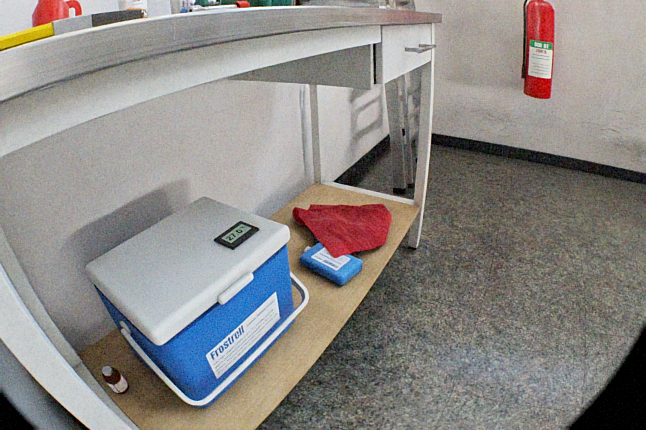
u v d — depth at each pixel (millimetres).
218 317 510
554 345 687
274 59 372
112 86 221
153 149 819
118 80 225
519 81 1765
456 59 1960
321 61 706
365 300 1035
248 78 835
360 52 651
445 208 1498
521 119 1832
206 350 493
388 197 1256
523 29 1547
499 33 1739
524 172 1738
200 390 488
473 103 1992
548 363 637
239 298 551
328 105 1521
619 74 1326
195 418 485
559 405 493
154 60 248
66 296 626
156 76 253
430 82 1010
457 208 1486
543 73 1502
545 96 1545
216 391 480
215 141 999
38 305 491
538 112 1749
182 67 273
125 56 204
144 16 605
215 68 304
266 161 1219
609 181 1481
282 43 379
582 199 1373
